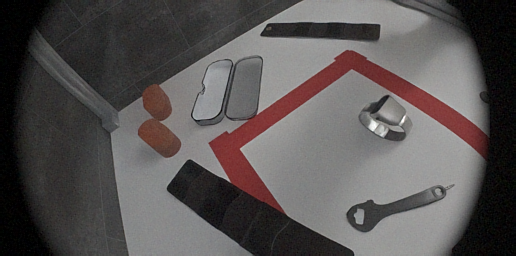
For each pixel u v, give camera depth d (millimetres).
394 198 228
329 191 255
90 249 219
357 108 313
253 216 258
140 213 309
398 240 202
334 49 406
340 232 225
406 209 211
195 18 452
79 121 359
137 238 285
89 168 312
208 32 487
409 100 295
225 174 309
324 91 350
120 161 387
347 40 412
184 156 351
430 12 394
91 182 297
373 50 376
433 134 255
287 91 374
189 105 426
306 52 423
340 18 464
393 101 243
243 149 327
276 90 383
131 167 370
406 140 263
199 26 468
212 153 339
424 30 371
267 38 492
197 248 257
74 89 381
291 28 483
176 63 494
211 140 355
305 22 481
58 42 337
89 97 404
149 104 401
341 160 274
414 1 412
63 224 204
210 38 499
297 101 353
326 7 509
